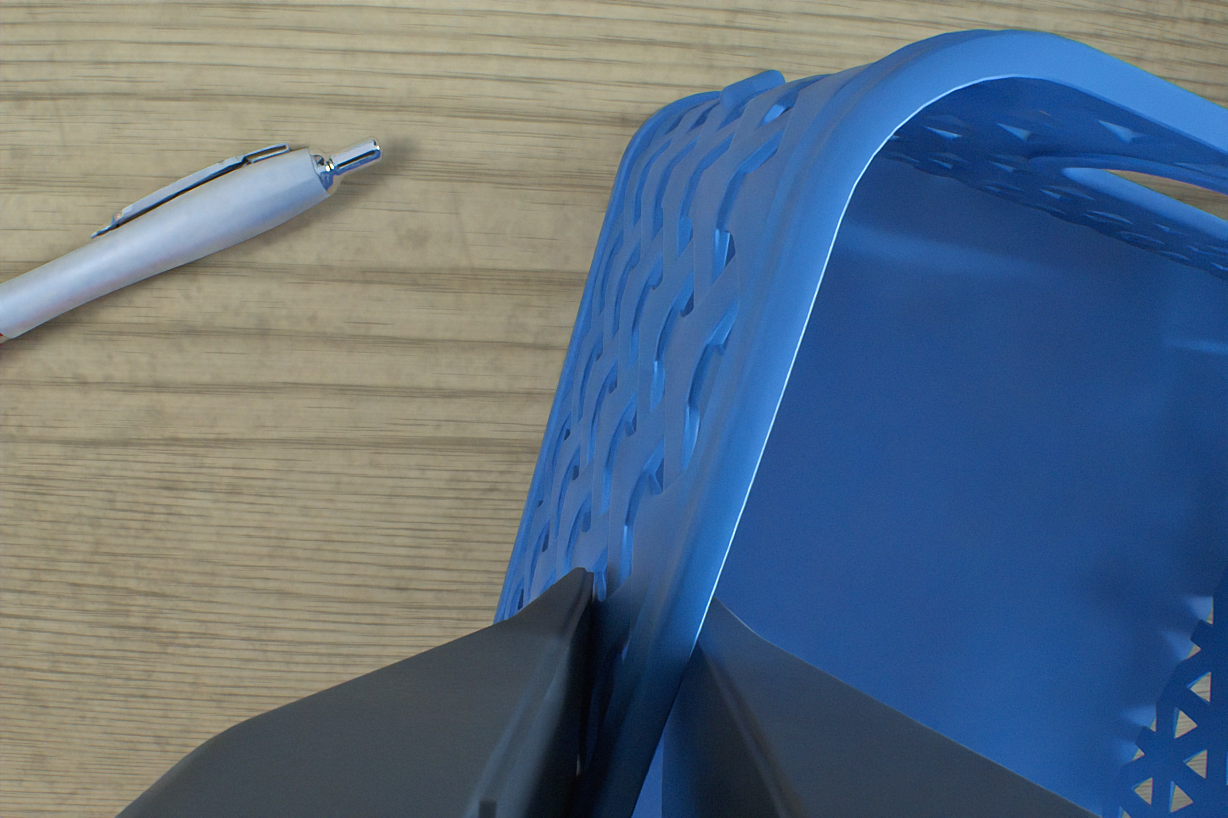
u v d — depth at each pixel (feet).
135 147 0.563
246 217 0.552
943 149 0.495
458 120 0.590
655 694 0.299
